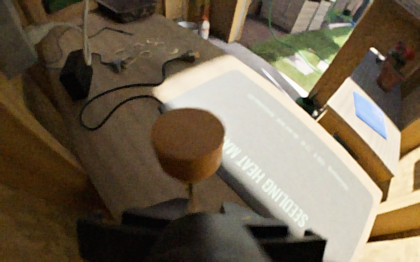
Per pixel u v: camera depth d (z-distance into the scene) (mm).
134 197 269
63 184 225
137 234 78
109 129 311
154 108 353
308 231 107
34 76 394
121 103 338
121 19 484
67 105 313
